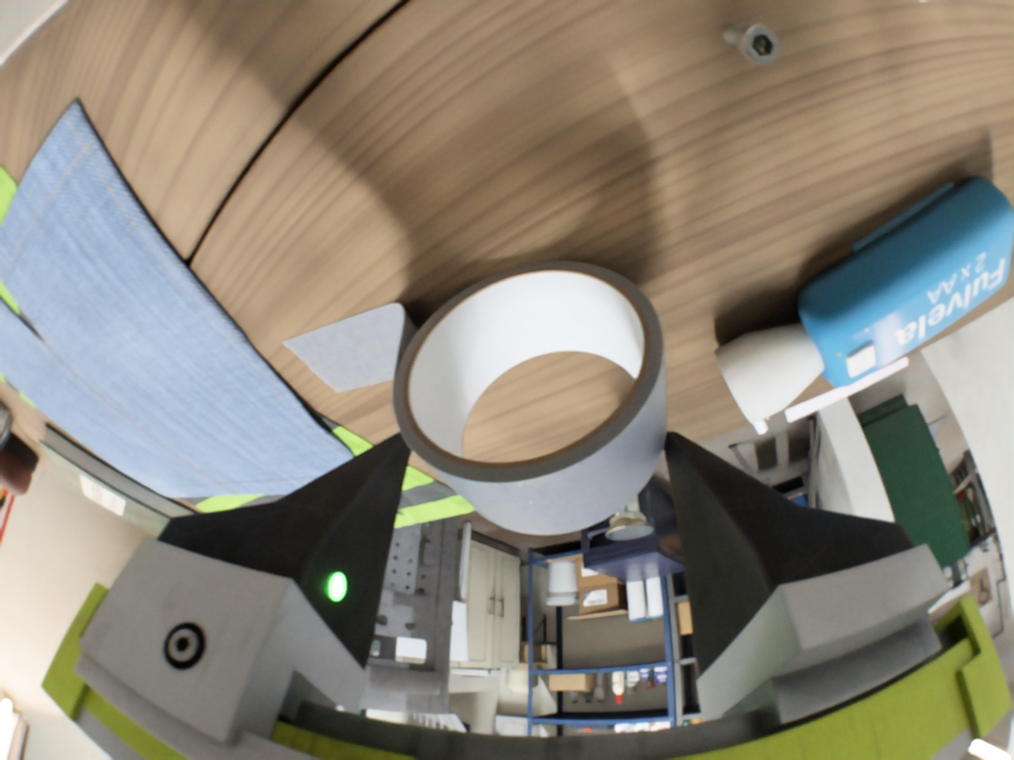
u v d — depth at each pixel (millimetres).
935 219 73
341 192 101
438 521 1249
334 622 62
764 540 56
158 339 141
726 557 63
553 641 2799
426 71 76
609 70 74
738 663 51
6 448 261
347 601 68
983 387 275
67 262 100
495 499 89
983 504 1633
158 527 378
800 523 58
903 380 1277
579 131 87
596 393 171
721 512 68
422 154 93
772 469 1916
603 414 184
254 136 84
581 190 101
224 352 149
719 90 73
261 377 162
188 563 51
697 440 202
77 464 255
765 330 125
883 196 83
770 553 52
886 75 53
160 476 276
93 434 226
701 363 154
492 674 2296
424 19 65
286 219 106
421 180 99
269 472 241
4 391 193
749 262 114
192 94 70
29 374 163
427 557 1137
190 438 212
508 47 71
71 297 116
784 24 54
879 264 89
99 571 1053
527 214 108
